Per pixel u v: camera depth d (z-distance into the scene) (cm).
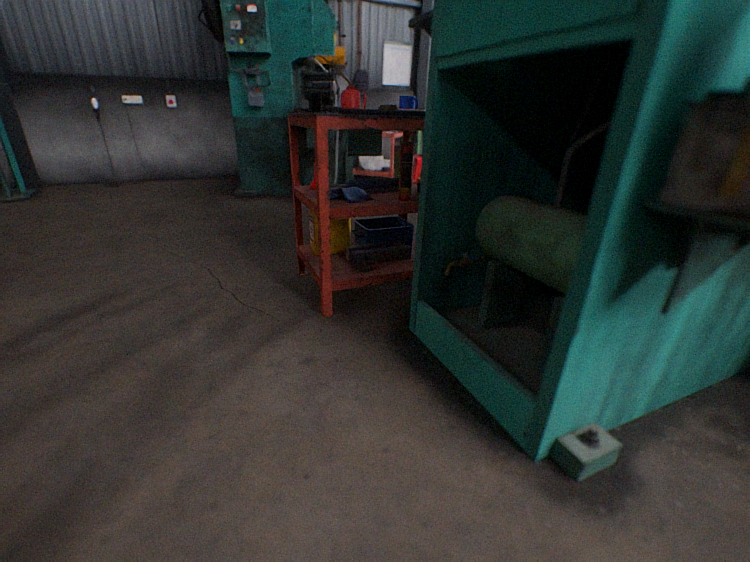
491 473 90.2
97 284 181.5
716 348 111.4
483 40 88.4
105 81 396.2
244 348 135.6
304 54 340.3
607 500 84.1
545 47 73.5
